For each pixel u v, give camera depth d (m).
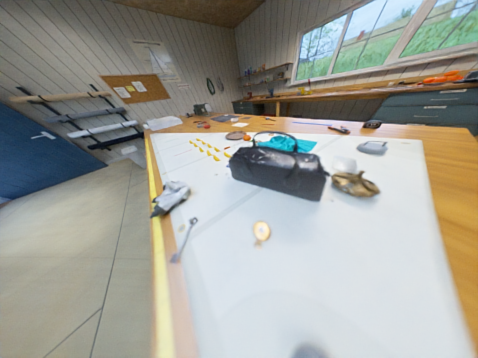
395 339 0.180
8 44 1.422
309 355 0.163
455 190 0.343
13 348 0.633
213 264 0.270
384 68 1.576
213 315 0.214
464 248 0.246
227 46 2.907
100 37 1.745
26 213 1.460
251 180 0.429
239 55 3.123
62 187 1.857
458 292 0.206
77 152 1.963
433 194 0.340
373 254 0.249
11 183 1.697
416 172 0.409
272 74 2.751
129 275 0.770
